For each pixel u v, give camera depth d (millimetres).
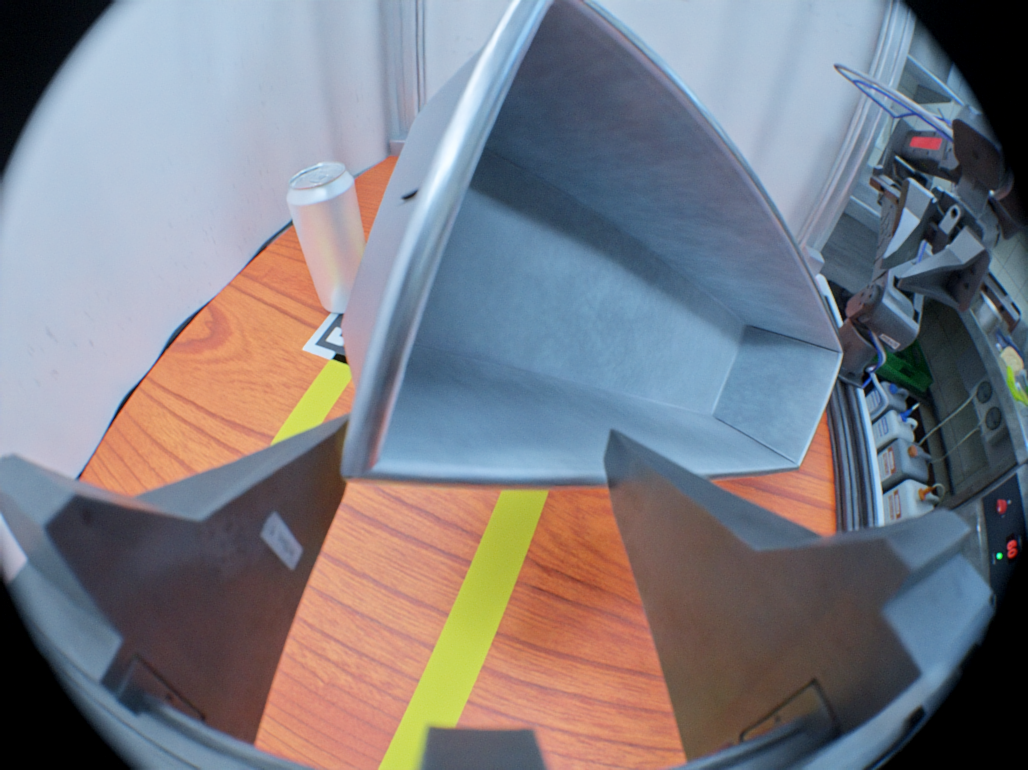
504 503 290
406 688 200
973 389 731
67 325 211
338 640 215
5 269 112
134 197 249
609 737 181
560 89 91
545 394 168
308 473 69
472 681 207
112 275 254
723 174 102
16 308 136
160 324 348
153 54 169
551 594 249
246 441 301
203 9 188
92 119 150
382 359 61
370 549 260
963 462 905
